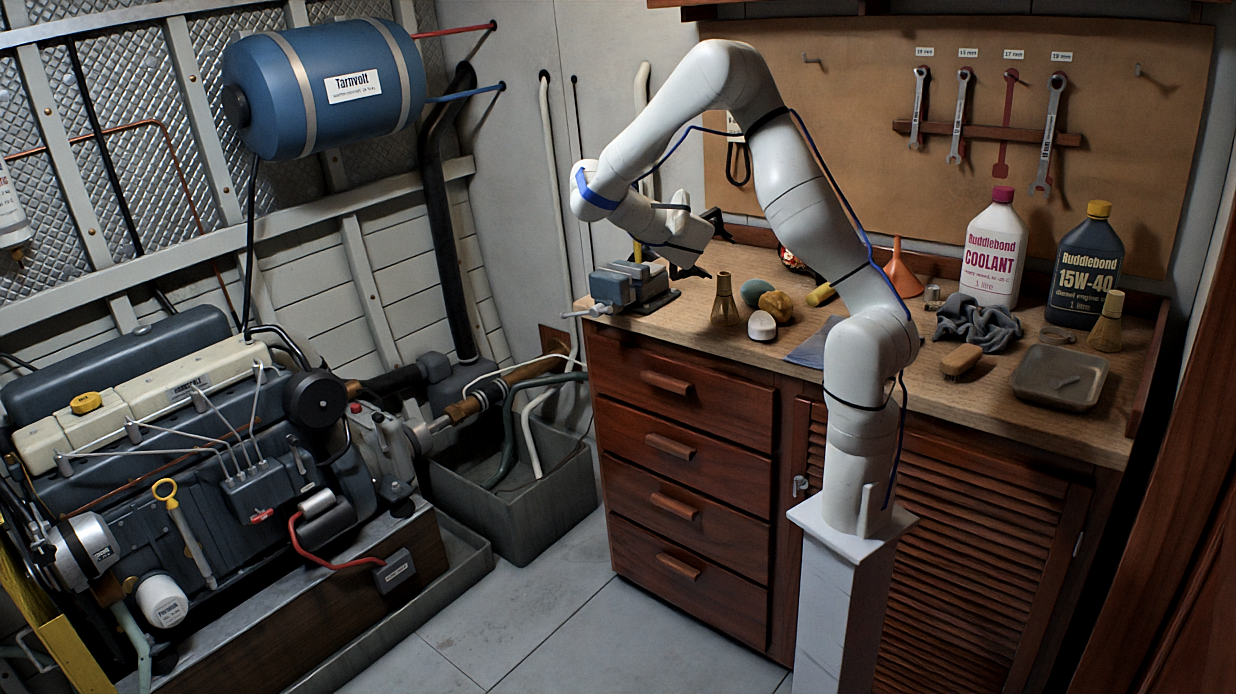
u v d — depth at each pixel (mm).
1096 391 1043
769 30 1557
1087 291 1231
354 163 2207
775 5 1536
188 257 1837
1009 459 1082
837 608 1062
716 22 1634
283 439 1720
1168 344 1287
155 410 1523
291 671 1758
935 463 1172
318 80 1679
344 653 1775
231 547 1674
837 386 910
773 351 1313
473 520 2201
